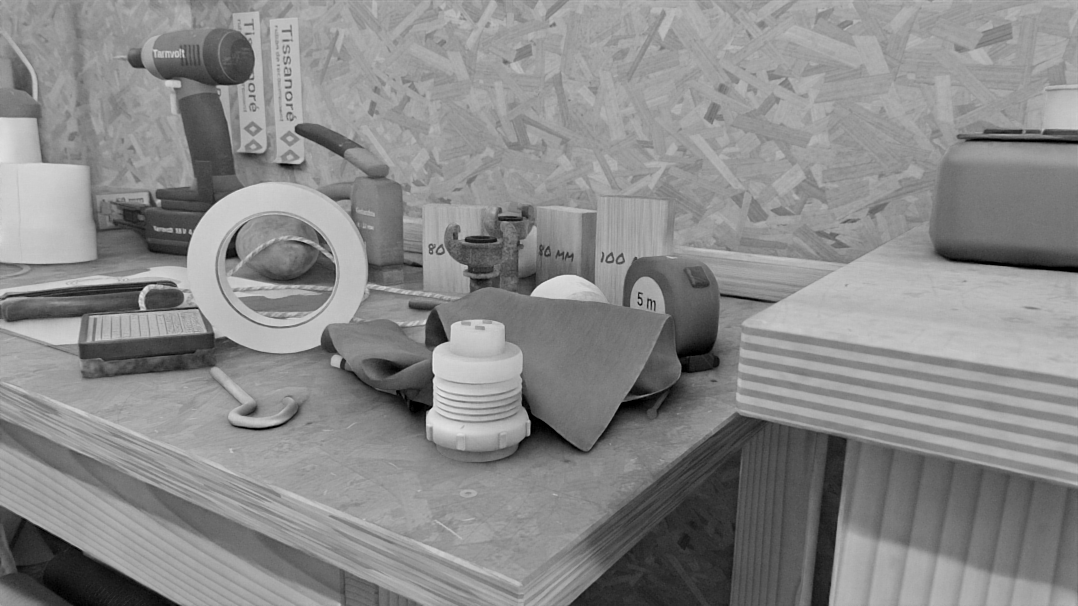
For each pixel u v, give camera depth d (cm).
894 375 19.4
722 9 79.8
